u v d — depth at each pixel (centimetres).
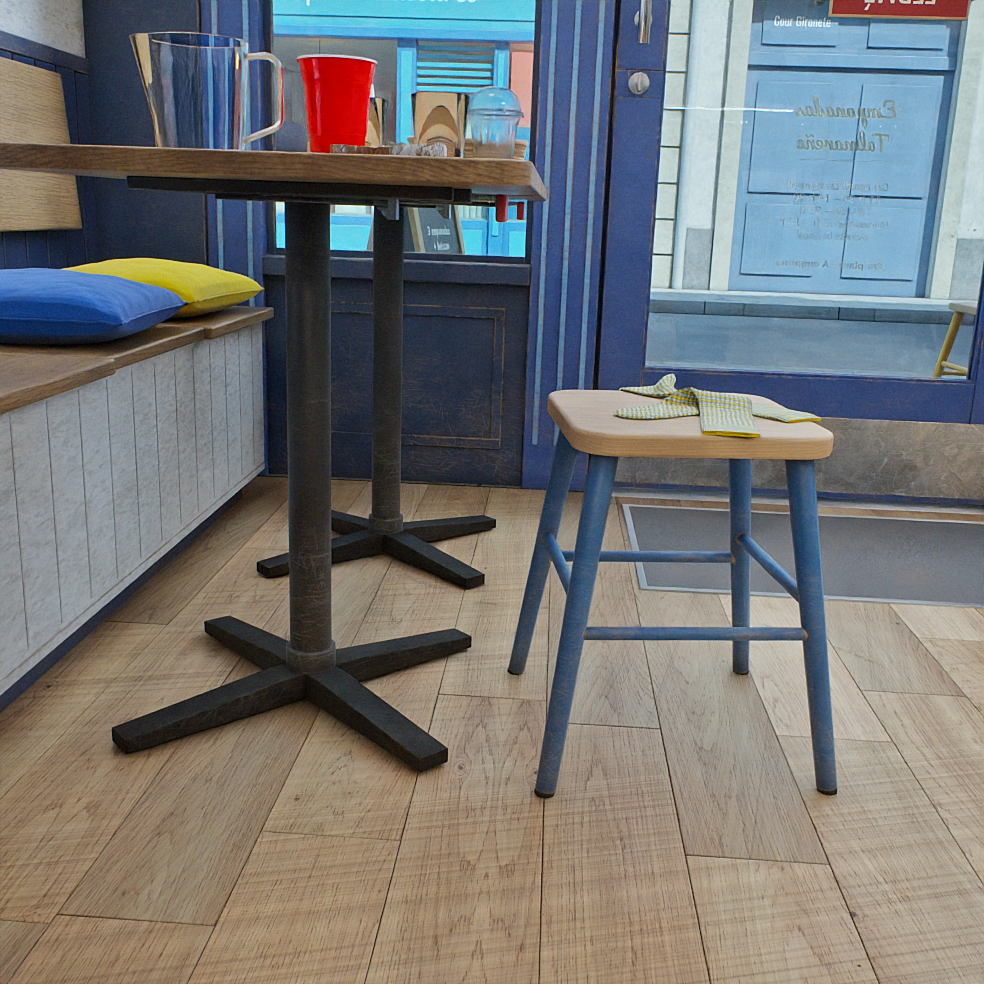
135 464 178.1
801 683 166.2
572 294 264.5
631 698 158.9
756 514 260.1
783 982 100.7
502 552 225.1
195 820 123.5
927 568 223.5
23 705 150.0
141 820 123.1
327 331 142.8
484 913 109.0
